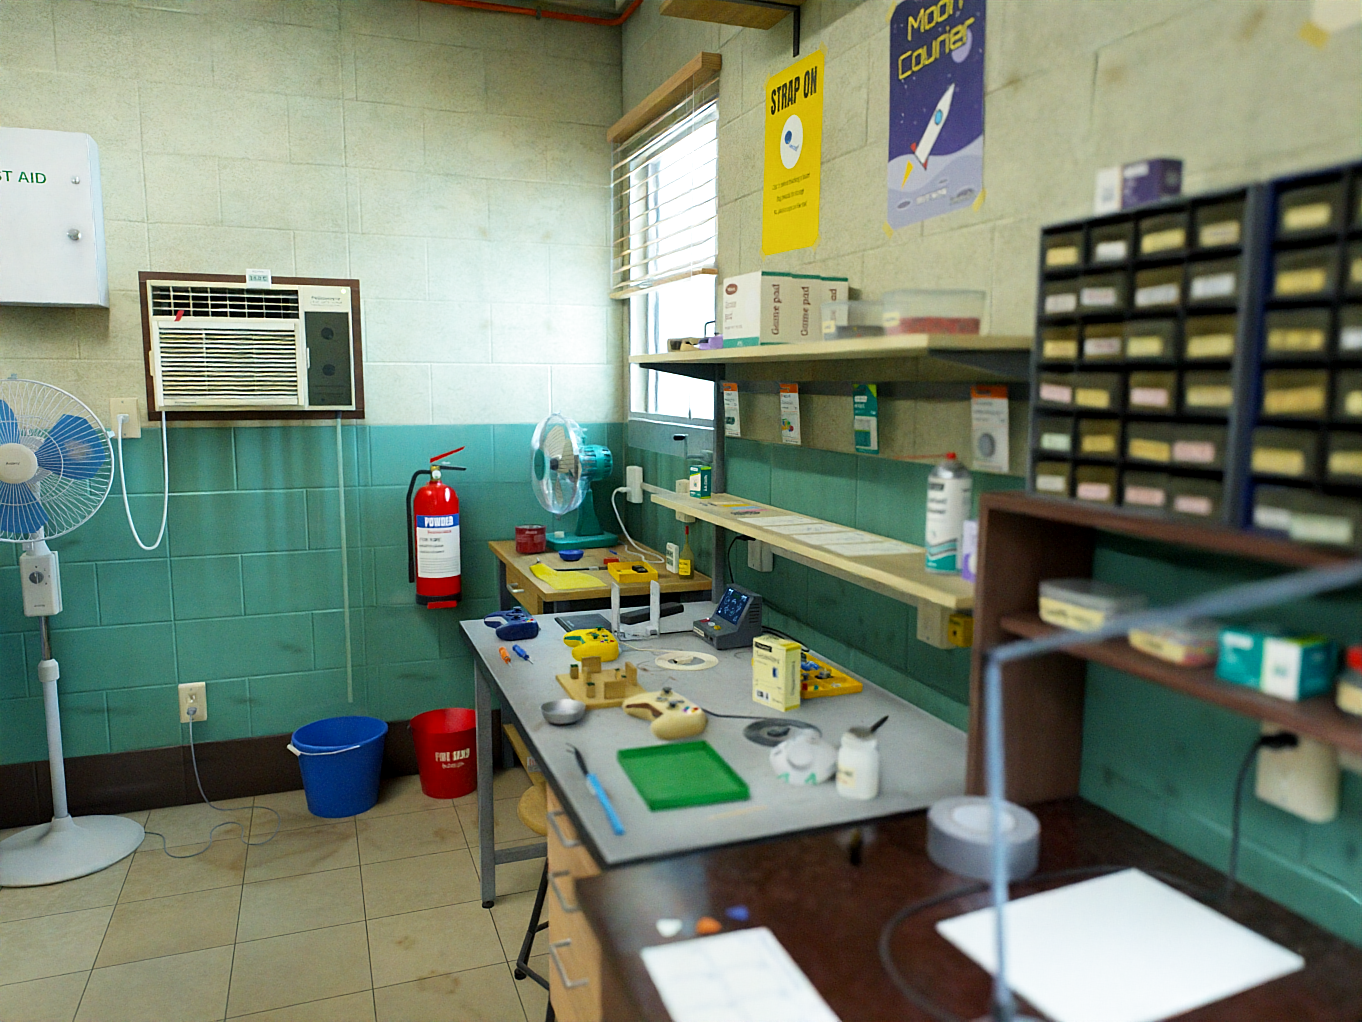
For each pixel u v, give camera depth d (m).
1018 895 1.151
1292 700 0.982
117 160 2.834
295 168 3.000
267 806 3.119
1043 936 1.057
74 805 3.012
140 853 2.807
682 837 1.294
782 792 1.437
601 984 1.187
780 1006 0.942
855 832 1.216
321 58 2.986
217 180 2.931
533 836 2.921
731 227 2.522
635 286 3.287
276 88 2.954
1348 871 1.066
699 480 2.483
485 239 3.225
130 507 2.961
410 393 3.204
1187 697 1.254
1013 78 1.508
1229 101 1.160
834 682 1.926
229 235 2.961
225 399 2.896
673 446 3.010
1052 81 1.430
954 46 1.635
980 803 1.288
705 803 1.389
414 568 3.172
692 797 1.382
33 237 2.661
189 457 3.000
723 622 2.268
